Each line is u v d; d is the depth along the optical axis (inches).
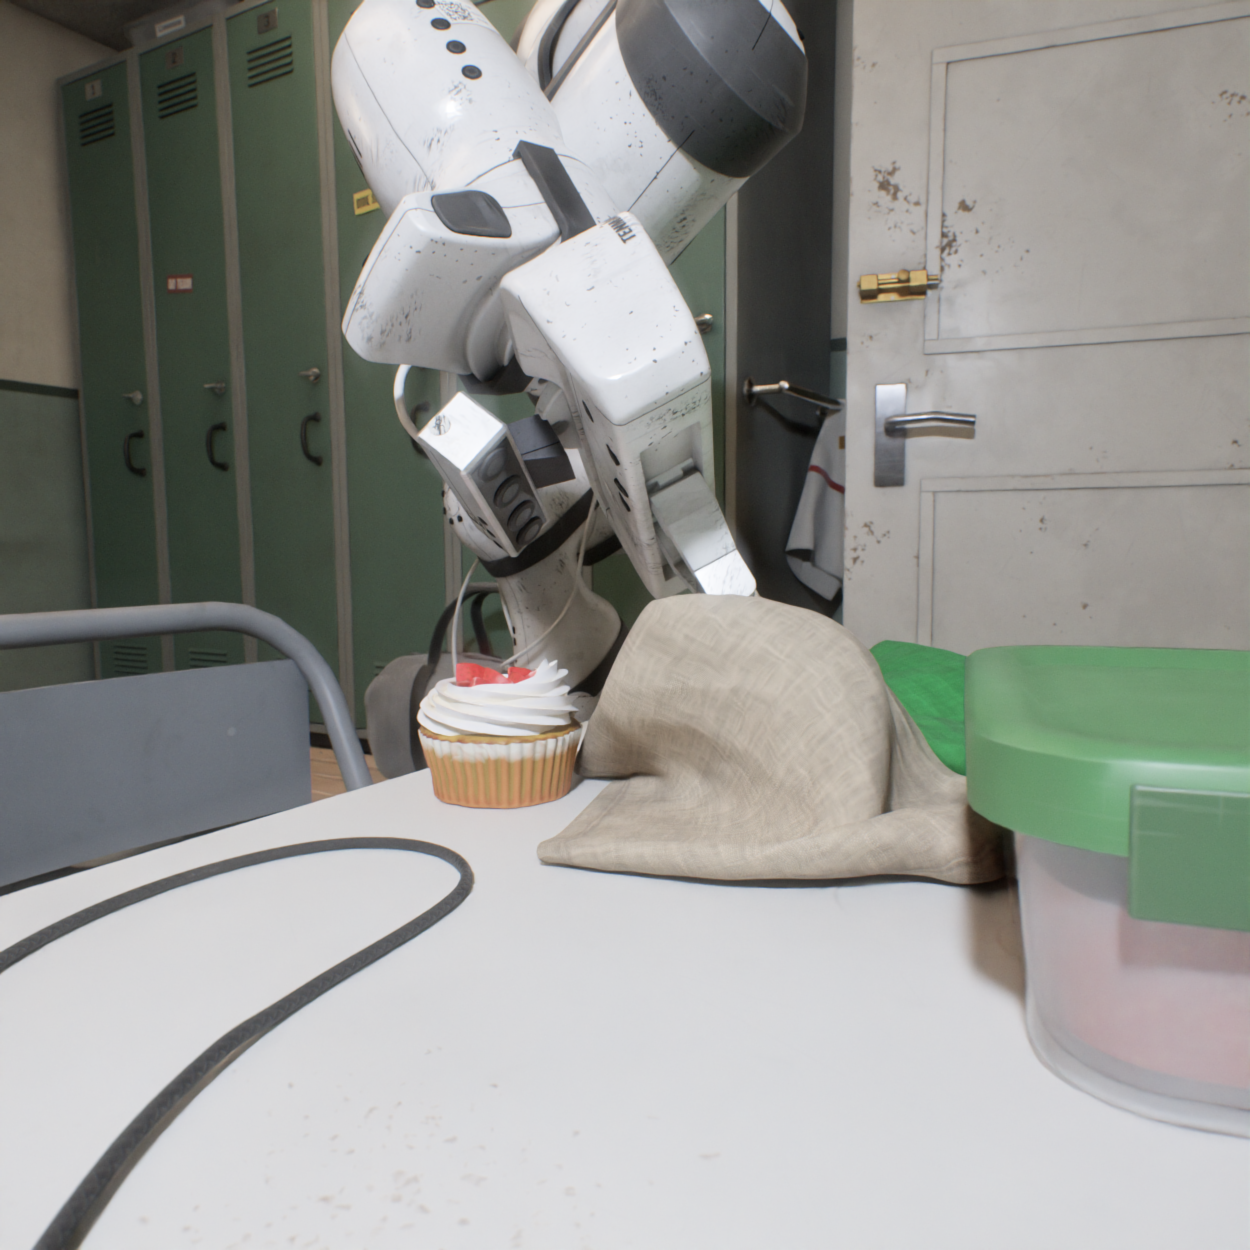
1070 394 55.06
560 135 16.83
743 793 13.55
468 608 74.49
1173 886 6.10
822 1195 6.07
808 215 71.19
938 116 55.57
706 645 13.48
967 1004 8.51
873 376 57.83
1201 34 51.96
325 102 77.66
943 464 57.20
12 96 93.33
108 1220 5.95
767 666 13.13
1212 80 52.00
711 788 14.31
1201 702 8.92
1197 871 6.05
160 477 92.25
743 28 16.60
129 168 90.64
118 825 26.86
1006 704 7.94
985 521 56.85
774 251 66.12
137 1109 7.08
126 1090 7.33
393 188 16.38
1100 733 7.54
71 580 99.30
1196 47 52.07
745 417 63.18
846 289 75.59
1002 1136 6.66
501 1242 5.70
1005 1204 6.00
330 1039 8.00
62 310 97.70
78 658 100.21
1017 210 54.99
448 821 14.15
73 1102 7.19
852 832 10.92
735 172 18.21
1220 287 52.68
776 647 13.18
